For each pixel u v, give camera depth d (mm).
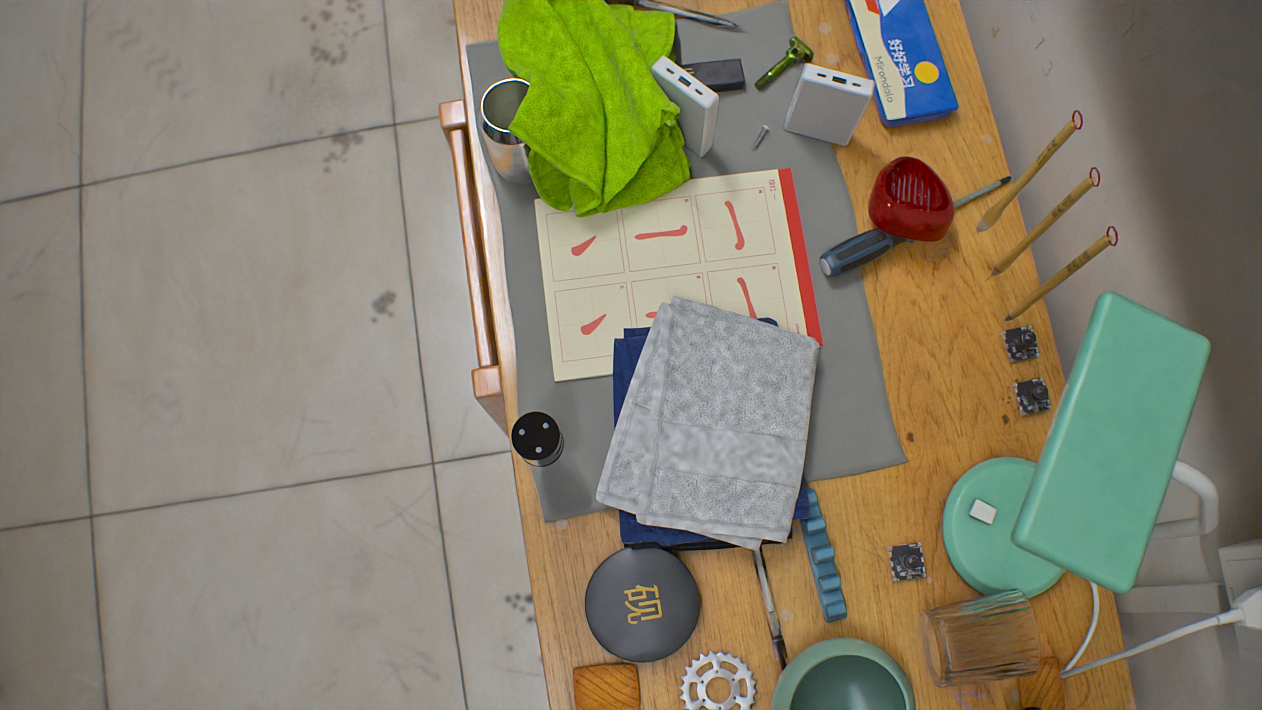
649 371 945
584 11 984
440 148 1779
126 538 1624
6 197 1768
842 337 994
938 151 1041
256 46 1831
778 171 1029
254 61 1824
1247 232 682
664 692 921
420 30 1834
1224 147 691
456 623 1593
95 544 1622
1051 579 922
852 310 999
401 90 1806
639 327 992
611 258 1008
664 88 960
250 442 1661
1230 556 704
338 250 1737
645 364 945
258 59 1825
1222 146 694
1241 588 691
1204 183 725
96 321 1711
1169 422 586
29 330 1708
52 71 1827
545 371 988
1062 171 960
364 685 1571
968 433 974
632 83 944
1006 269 1012
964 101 1055
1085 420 587
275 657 1581
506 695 1567
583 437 973
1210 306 745
